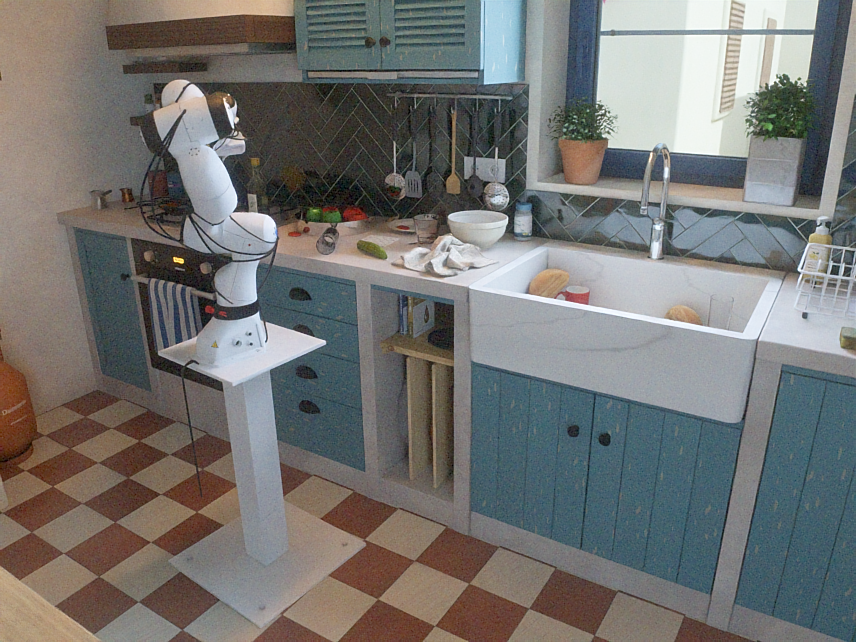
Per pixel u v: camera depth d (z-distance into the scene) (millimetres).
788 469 1675
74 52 2976
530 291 2231
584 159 2321
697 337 1654
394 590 2092
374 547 2280
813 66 2043
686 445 1803
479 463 2205
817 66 2037
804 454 1642
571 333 1836
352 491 2579
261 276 2485
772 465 1694
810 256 1948
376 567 2189
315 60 2389
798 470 1662
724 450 1751
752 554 1794
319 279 2334
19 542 2299
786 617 1795
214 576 2135
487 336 1985
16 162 2855
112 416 3134
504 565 2189
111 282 3036
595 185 2355
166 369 2960
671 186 2330
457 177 2590
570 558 2137
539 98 2333
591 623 1952
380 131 2711
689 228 2190
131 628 1946
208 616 1993
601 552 2056
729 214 2111
